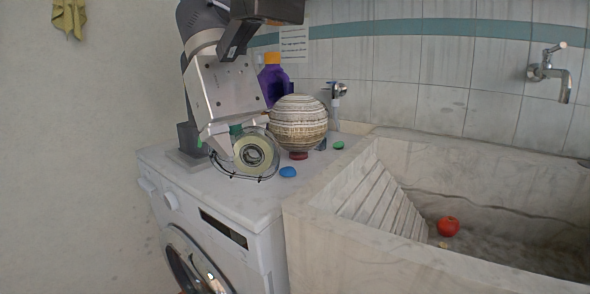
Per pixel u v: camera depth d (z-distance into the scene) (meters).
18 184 0.387
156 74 0.699
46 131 0.442
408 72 0.638
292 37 0.845
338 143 0.609
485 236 0.493
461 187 0.518
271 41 0.911
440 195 0.559
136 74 0.640
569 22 0.326
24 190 0.401
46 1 0.367
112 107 0.595
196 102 0.270
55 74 0.437
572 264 0.325
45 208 0.452
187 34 0.263
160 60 0.700
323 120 0.492
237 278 0.431
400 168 0.614
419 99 0.641
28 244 0.406
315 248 0.283
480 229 0.504
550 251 0.384
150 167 0.573
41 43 0.388
